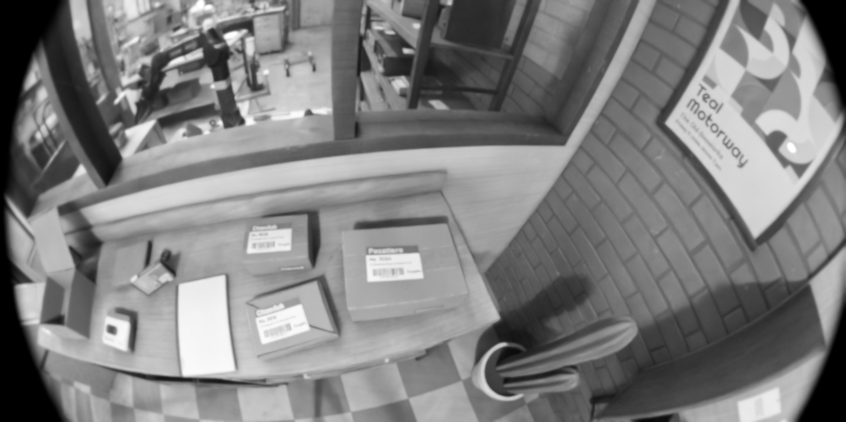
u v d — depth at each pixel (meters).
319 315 0.418
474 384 1.119
